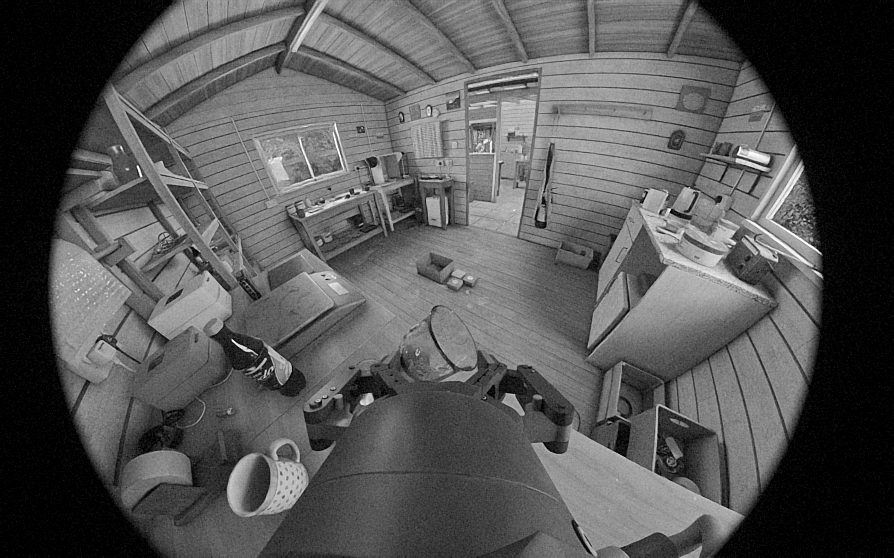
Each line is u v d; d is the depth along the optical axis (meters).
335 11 0.824
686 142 0.875
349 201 2.251
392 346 0.410
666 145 0.993
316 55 1.275
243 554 0.120
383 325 0.459
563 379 1.074
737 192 0.537
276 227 2.180
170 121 0.885
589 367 1.099
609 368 1.024
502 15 0.806
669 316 0.639
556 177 1.801
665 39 0.536
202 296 0.440
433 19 0.956
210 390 0.325
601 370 1.065
